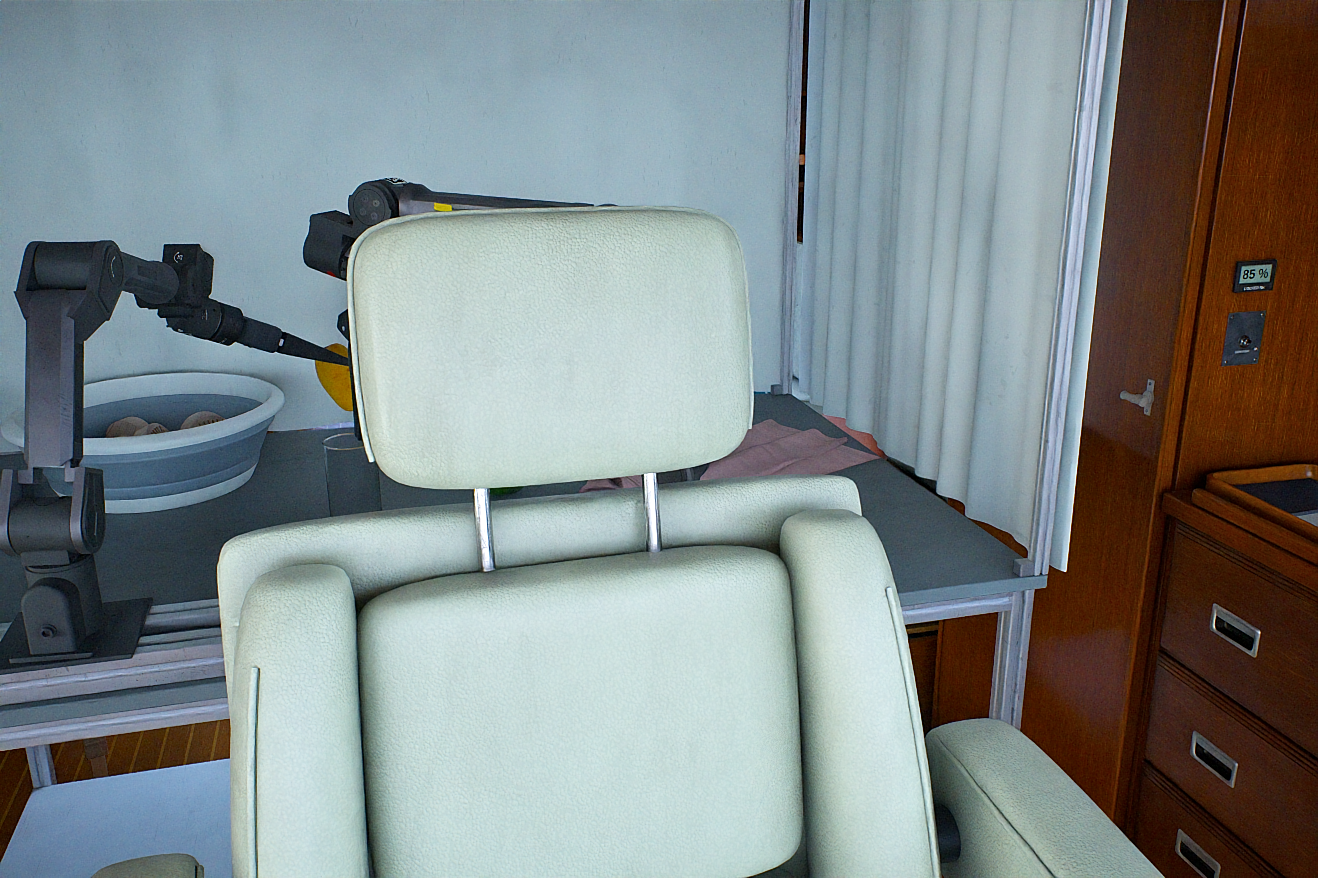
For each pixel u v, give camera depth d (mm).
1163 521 1633
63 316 1175
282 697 672
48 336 1170
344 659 696
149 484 1637
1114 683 1750
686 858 775
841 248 2014
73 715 1167
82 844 1919
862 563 769
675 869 774
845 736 768
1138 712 1730
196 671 1200
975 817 790
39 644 1152
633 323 736
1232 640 1499
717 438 768
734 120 2108
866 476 1796
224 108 1881
